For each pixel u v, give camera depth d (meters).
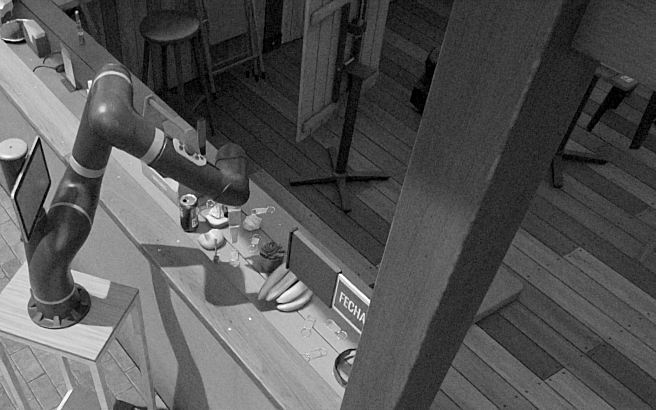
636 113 4.083
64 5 3.304
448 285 1.060
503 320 3.241
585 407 2.945
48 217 1.888
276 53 4.666
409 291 1.142
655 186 3.710
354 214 3.713
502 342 3.167
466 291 1.118
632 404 2.939
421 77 4.087
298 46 4.702
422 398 1.414
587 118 4.080
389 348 1.278
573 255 3.453
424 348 1.205
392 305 1.204
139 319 2.310
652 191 3.690
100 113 1.564
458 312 1.167
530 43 0.743
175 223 2.291
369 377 1.393
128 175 2.448
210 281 2.131
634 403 2.942
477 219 0.947
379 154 3.991
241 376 2.072
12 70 2.889
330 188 3.844
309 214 3.732
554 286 3.343
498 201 0.942
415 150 0.973
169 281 2.167
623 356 3.085
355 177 3.831
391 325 1.236
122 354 3.256
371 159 3.969
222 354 2.125
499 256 1.086
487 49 0.793
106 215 2.486
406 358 1.245
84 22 3.835
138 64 4.225
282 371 1.920
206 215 2.378
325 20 3.017
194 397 2.638
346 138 3.605
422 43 4.641
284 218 2.348
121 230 2.415
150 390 2.681
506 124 0.820
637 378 3.014
